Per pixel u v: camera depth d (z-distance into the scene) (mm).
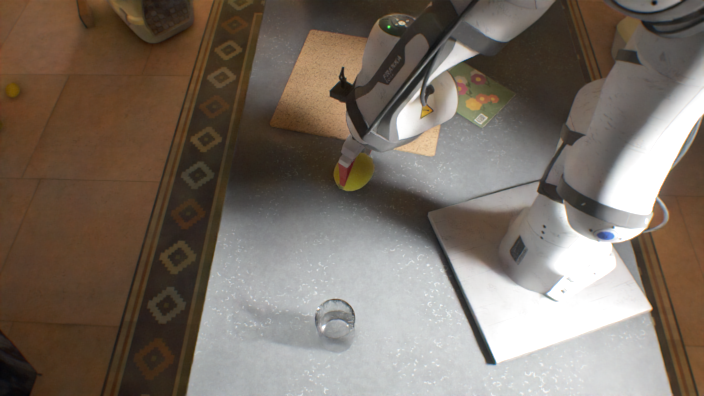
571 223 648
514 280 941
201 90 2303
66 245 1893
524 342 884
